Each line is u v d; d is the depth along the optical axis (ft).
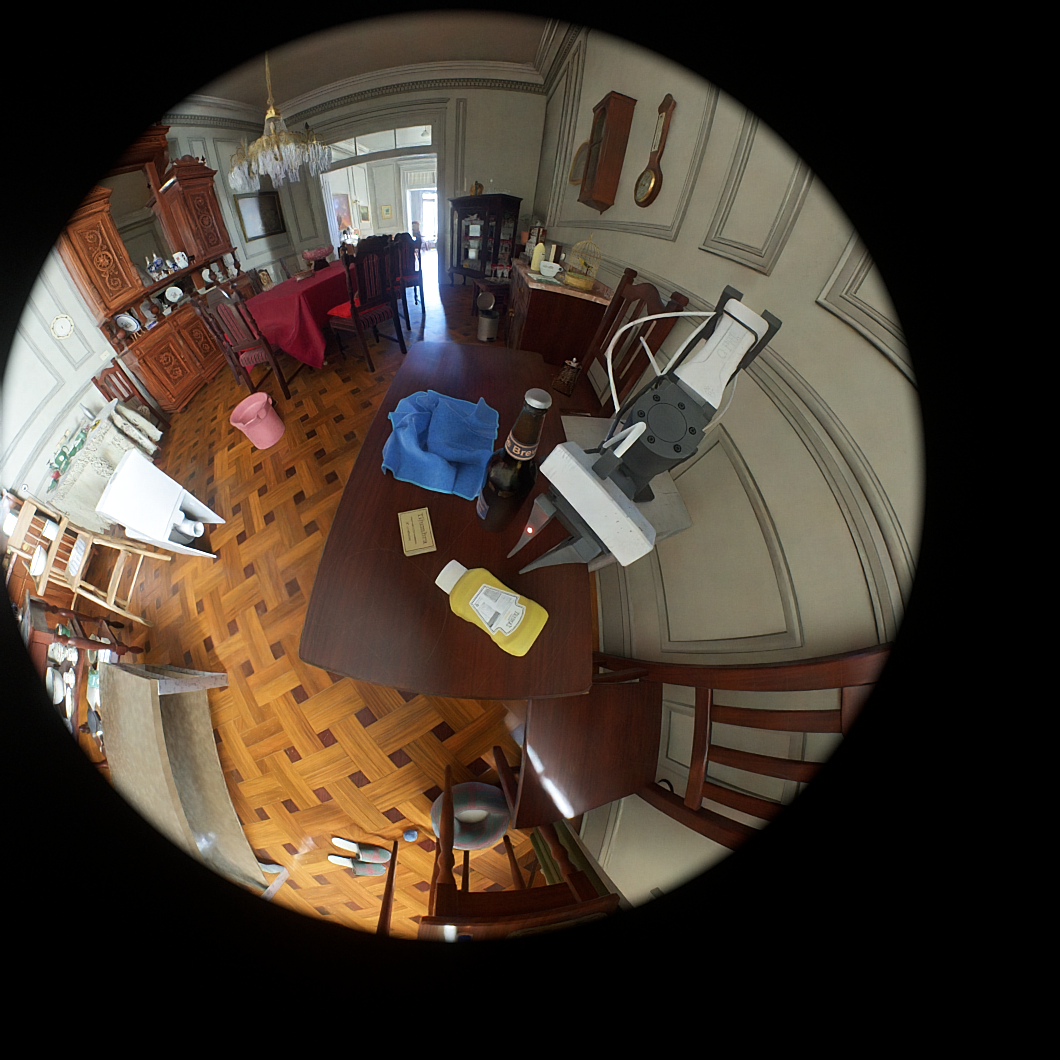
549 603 0.965
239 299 2.975
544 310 3.356
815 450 0.511
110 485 1.174
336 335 5.685
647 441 0.441
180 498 2.399
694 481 1.720
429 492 1.276
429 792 1.460
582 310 3.207
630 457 0.538
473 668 0.807
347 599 0.943
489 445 1.467
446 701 2.274
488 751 1.857
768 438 0.908
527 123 3.772
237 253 6.003
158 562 2.663
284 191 6.102
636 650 1.990
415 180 12.944
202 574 2.788
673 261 1.534
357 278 4.039
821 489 0.470
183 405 5.285
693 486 1.728
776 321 0.332
